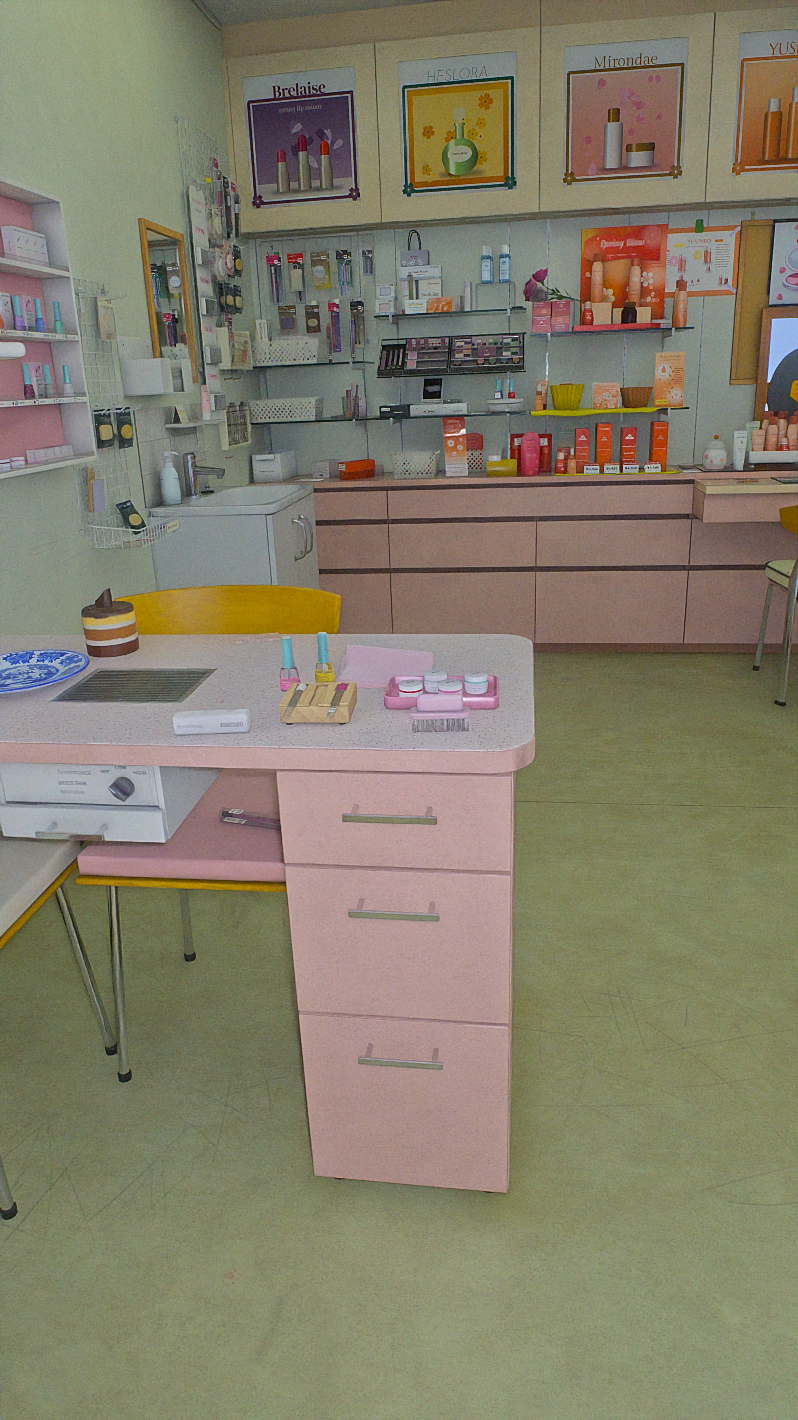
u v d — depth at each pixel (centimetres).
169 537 284.5
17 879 136.6
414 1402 105.1
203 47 323.9
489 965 114.7
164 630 165.5
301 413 385.1
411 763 105.4
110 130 252.8
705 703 324.2
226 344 338.6
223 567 285.3
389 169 347.4
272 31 339.0
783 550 360.8
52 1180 138.0
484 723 111.4
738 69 319.5
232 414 358.1
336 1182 135.9
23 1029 171.9
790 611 310.2
